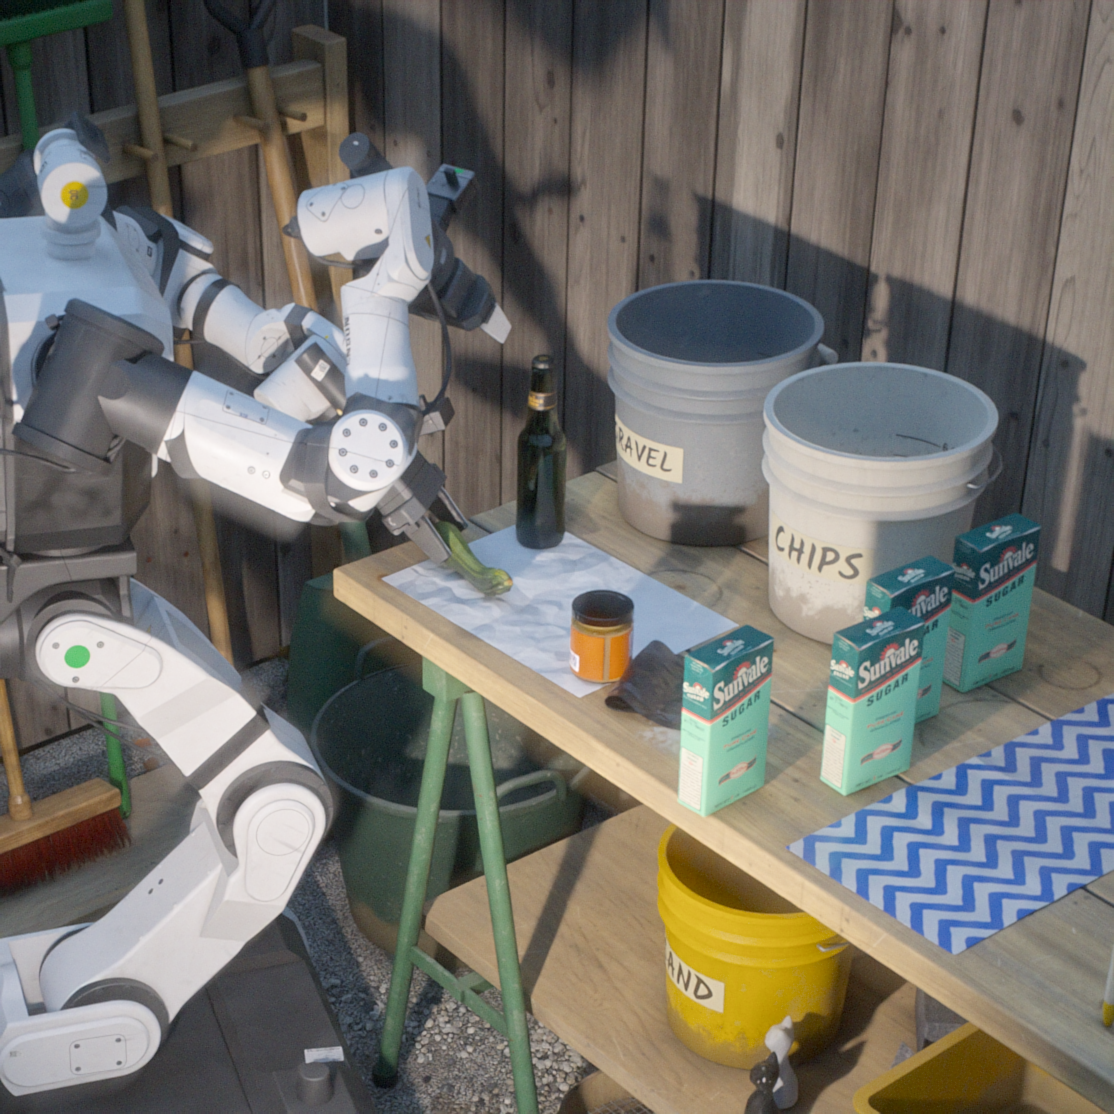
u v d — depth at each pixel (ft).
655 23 10.765
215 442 8.268
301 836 10.102
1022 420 9.874
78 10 11.295
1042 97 9.237
